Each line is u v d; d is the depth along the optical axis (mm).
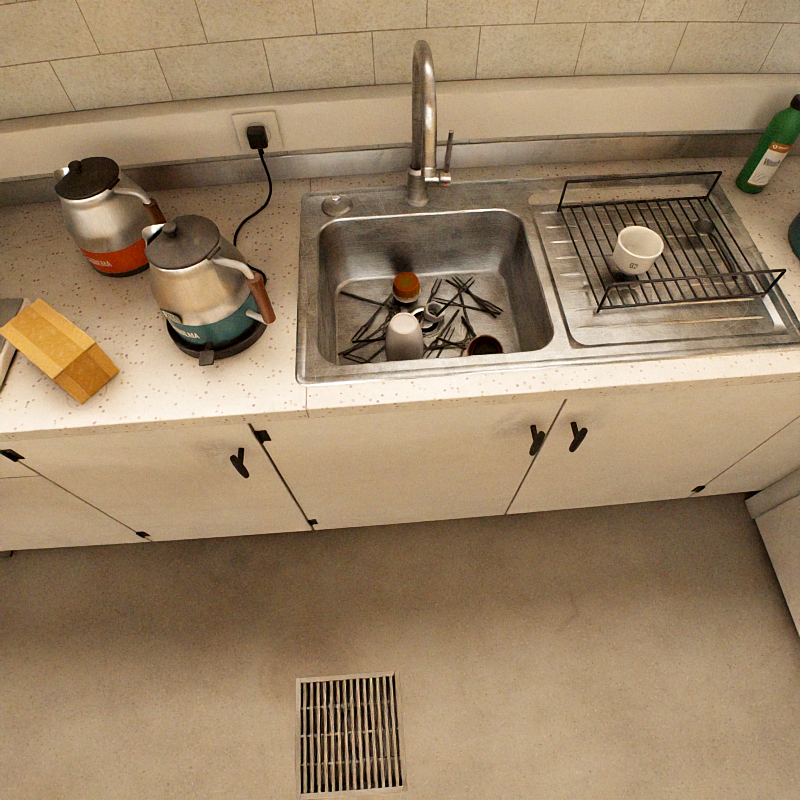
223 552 1643
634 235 975
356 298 1204
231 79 961
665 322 946
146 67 925
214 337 883
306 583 1592
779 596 1540
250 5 854
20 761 1354
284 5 859
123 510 1296
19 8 814
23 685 1451
